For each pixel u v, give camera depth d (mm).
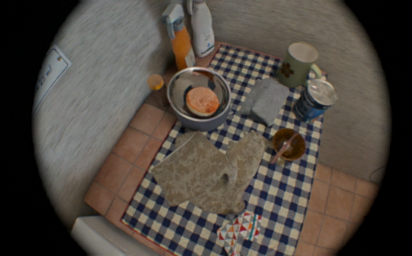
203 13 491
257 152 433
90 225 338
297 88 546
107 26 327
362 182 1180
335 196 1159
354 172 1156
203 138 461
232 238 344
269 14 492
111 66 382
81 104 340
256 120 493
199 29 525
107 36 338
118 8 332
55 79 256
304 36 503
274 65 598
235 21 567
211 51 649
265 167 437
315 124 483
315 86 412
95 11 284
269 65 599
